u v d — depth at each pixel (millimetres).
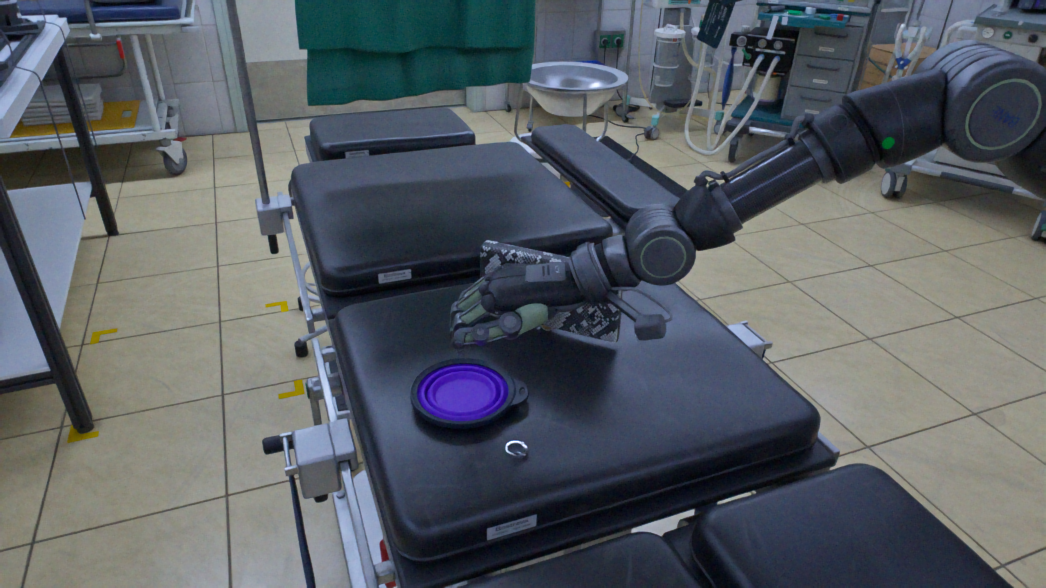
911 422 2069
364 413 776
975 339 2458
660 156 3978
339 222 1171
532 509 668
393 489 674
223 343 2311
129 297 2538
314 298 2453
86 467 1824
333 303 1046
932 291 2740
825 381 2227
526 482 682
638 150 4055
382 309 944
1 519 1673
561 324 888
